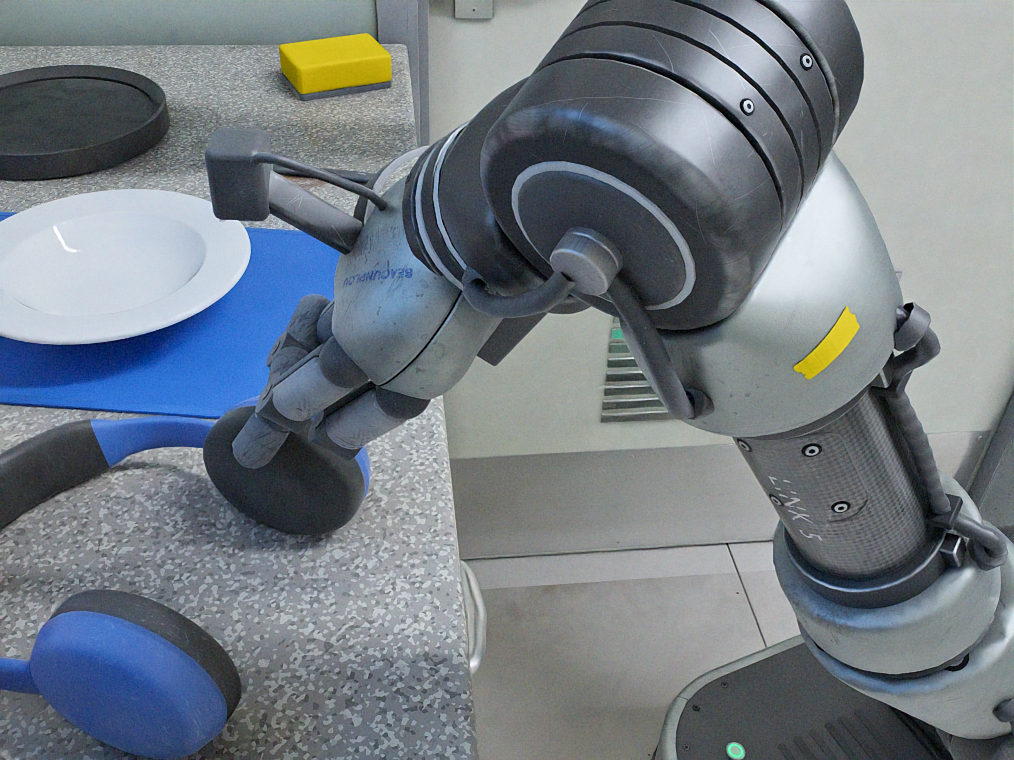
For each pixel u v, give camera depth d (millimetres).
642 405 1475
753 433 273
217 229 645
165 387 577
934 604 340
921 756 1122
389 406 341
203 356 601
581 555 1679
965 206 1323
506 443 1497
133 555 482
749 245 214
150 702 359
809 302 249
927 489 327
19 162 758
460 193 273
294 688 427
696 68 210
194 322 628
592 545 1663
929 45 1174
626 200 213
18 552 481
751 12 218
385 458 541
